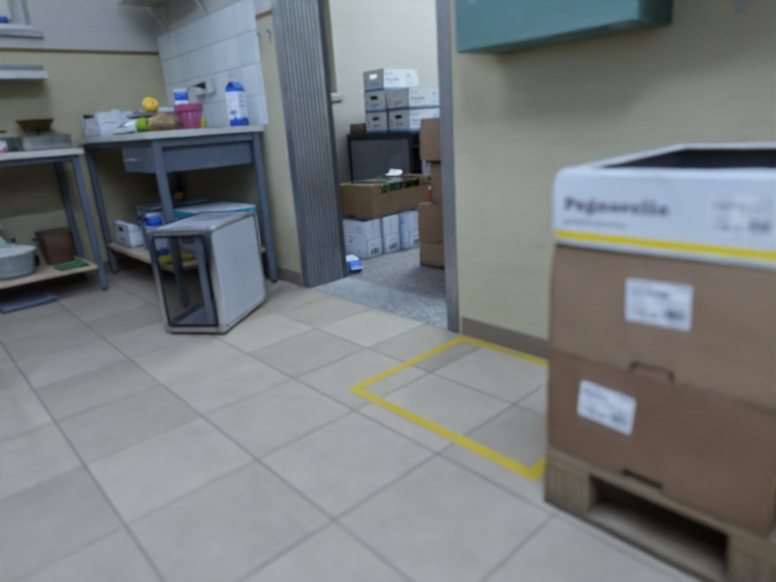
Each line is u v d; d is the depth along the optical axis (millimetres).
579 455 1095
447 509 1195
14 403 1839
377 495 1256
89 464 1458
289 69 2600
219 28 2943
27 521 1254
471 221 1982
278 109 2718
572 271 1005
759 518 868
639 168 1212
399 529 1146
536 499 1206
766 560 877
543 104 1660
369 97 4358
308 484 1312
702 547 1016
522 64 1679
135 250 3205
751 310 805
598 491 1142
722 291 827
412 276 2993
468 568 1035
